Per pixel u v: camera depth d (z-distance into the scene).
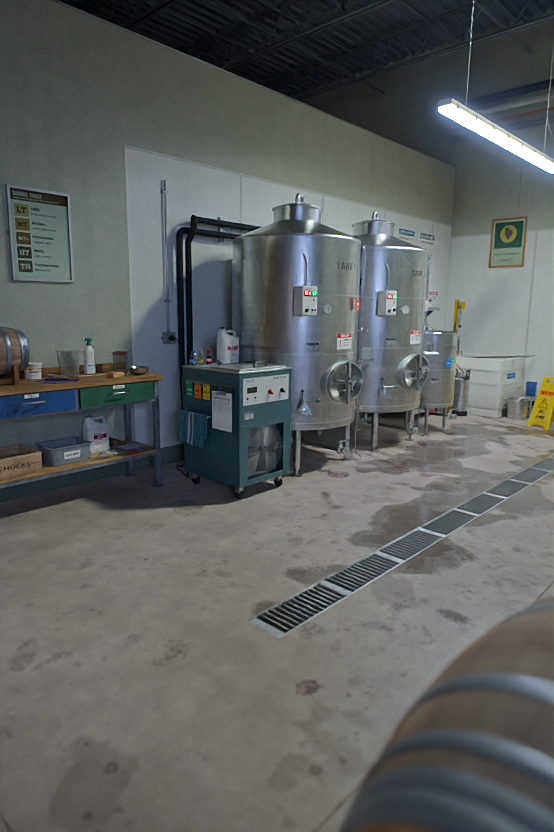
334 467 4.956
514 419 7.205
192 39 7.905
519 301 7.690
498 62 7.480
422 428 6.623
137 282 4.533
